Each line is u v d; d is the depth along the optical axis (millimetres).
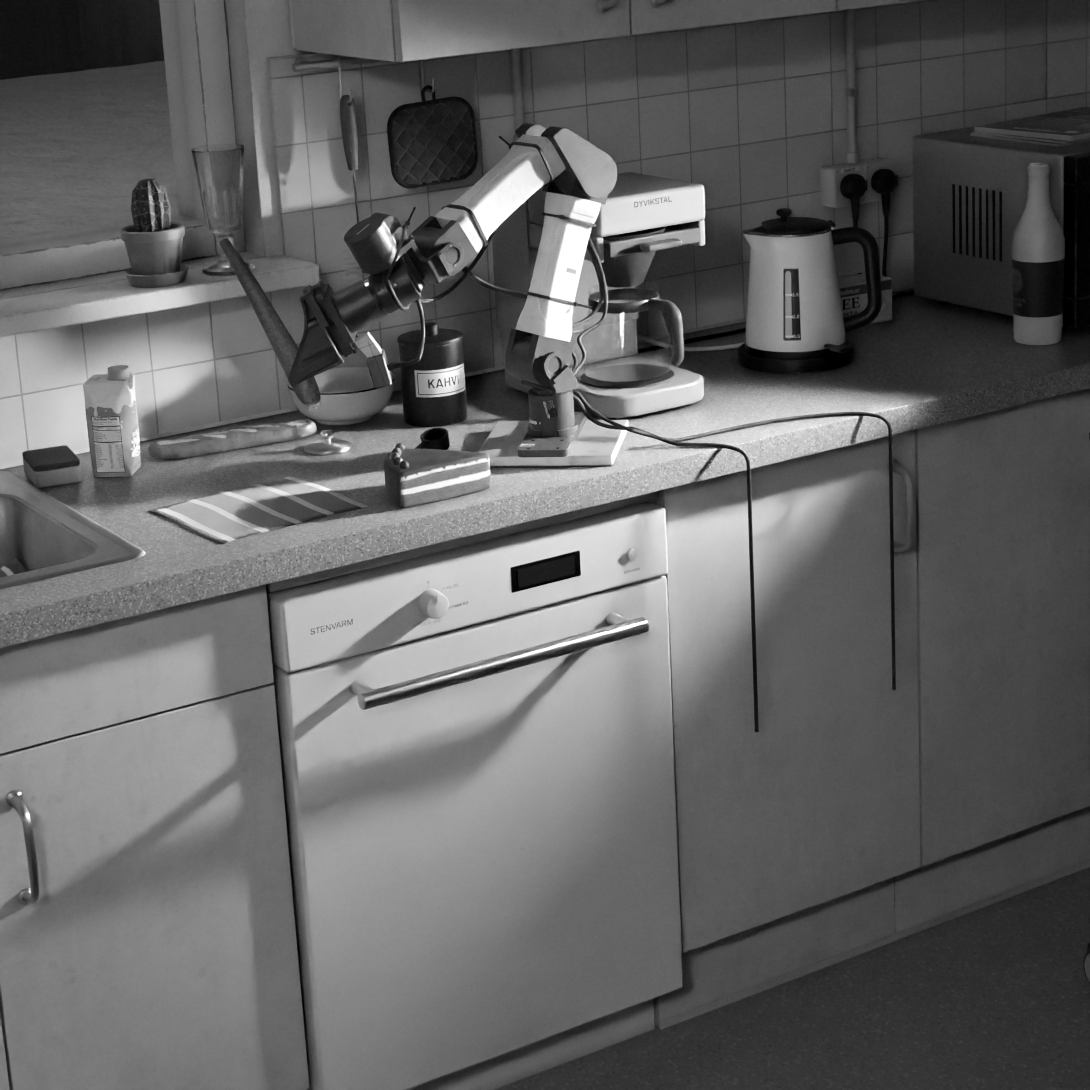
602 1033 3440
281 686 2958
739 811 3408
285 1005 3052
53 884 2840
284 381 3526
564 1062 3412
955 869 3766
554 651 3080
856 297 3877
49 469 3203
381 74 3514
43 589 2774
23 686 2769
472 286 3671
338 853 3033
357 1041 3105
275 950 3027
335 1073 3096
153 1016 2949
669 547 3246
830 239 3603
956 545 3539
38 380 3316
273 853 2998
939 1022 3467
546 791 3194
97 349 3355
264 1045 3046
